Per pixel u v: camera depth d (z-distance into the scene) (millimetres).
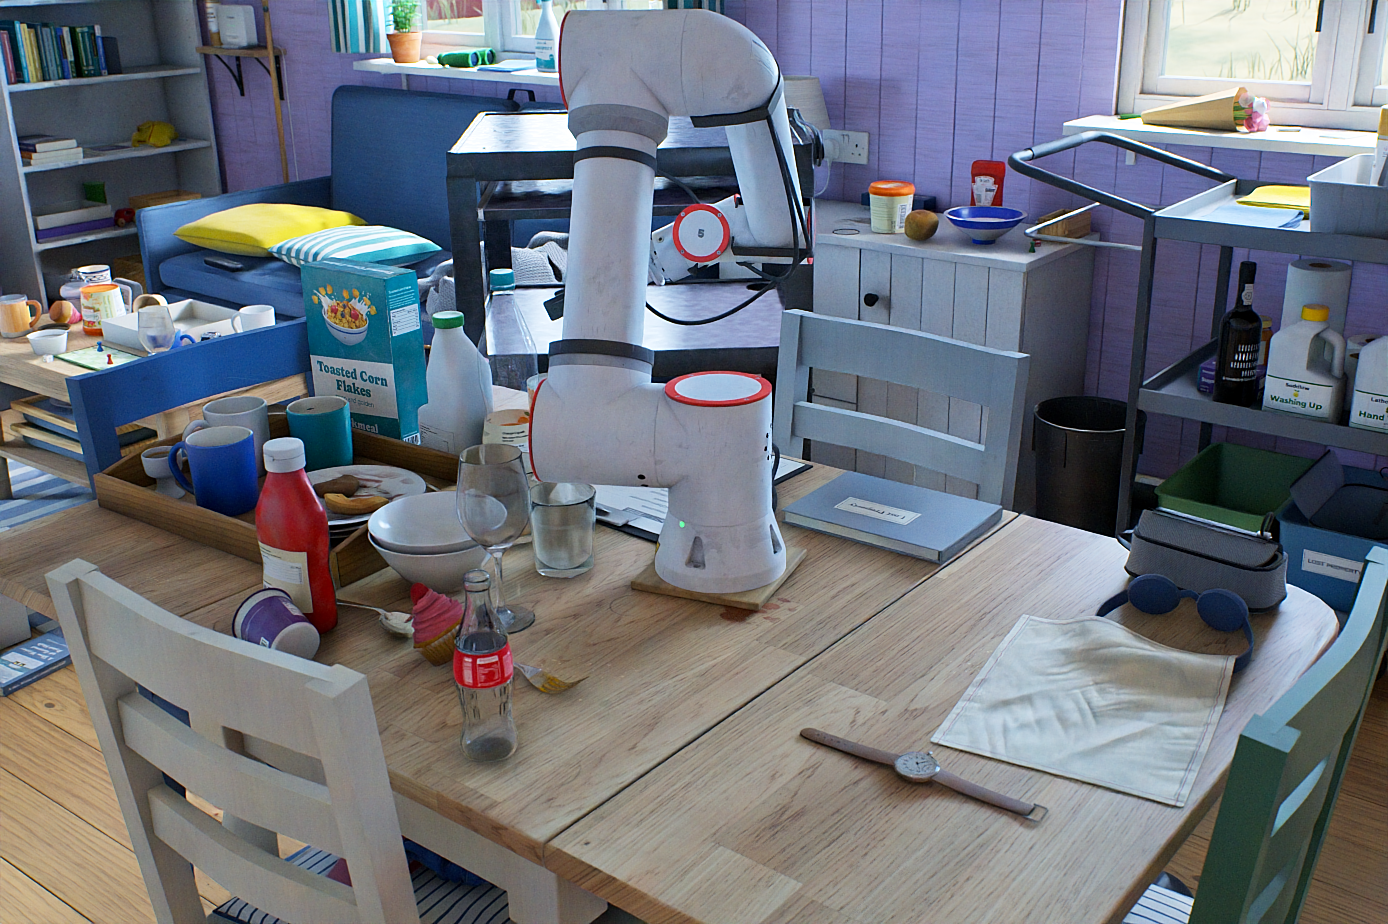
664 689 1404
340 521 1704
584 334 1584
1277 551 1561
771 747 1304
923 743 1308
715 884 1123
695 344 2816
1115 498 3134
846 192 4006
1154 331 3569
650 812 1213
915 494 1814
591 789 1245
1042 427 3141
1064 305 3519
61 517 1846
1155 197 3473
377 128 4881
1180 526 1581
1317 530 2810
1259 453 3218
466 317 2710
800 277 2708
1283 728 1043
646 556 1695
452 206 2636
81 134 5552
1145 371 3614
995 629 1512
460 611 1441
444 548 1548
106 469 1873
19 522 3756
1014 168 2941
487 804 1227
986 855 1155
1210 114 3206
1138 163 3475
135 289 3908
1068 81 3523
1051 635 1494
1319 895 2271
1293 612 1543
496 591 1614
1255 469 3232
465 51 4617
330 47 5177
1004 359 1914
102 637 1315
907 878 1128
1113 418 3257
